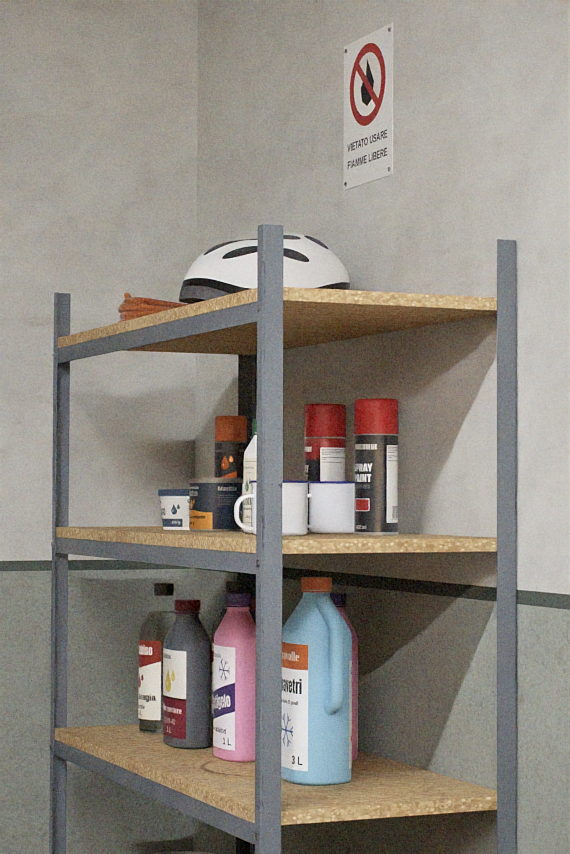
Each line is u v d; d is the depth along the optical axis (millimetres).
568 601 2482
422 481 2867
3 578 3594
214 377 3669
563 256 2510
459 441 2762
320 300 2499
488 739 2668
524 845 2573
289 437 3331
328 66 3208
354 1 3118
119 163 3713
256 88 3500
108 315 3694
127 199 3718
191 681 3037
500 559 2591
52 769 3290
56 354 3315
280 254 2474
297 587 3286
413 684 2881
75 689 3644
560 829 2490
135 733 3237
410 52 2929
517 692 2598
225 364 3617
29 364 3628
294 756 2677
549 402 2535
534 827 2550
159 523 3723
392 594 2951
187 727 3036
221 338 3100
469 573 2728
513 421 2606
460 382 2763
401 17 2959
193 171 3775
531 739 2561
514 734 2591
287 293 2481
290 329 2923
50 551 3633
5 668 3590
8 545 3600
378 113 3024
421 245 2883
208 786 2659
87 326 3677
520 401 2605
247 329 2926
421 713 2855
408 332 2918
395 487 2763
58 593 3318
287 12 3373
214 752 2944
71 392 3660
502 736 2583
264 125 3461
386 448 2753
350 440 3102
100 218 3694
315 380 3234
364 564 3045
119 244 3708
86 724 3650
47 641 3625
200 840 3692
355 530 2767
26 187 3637
